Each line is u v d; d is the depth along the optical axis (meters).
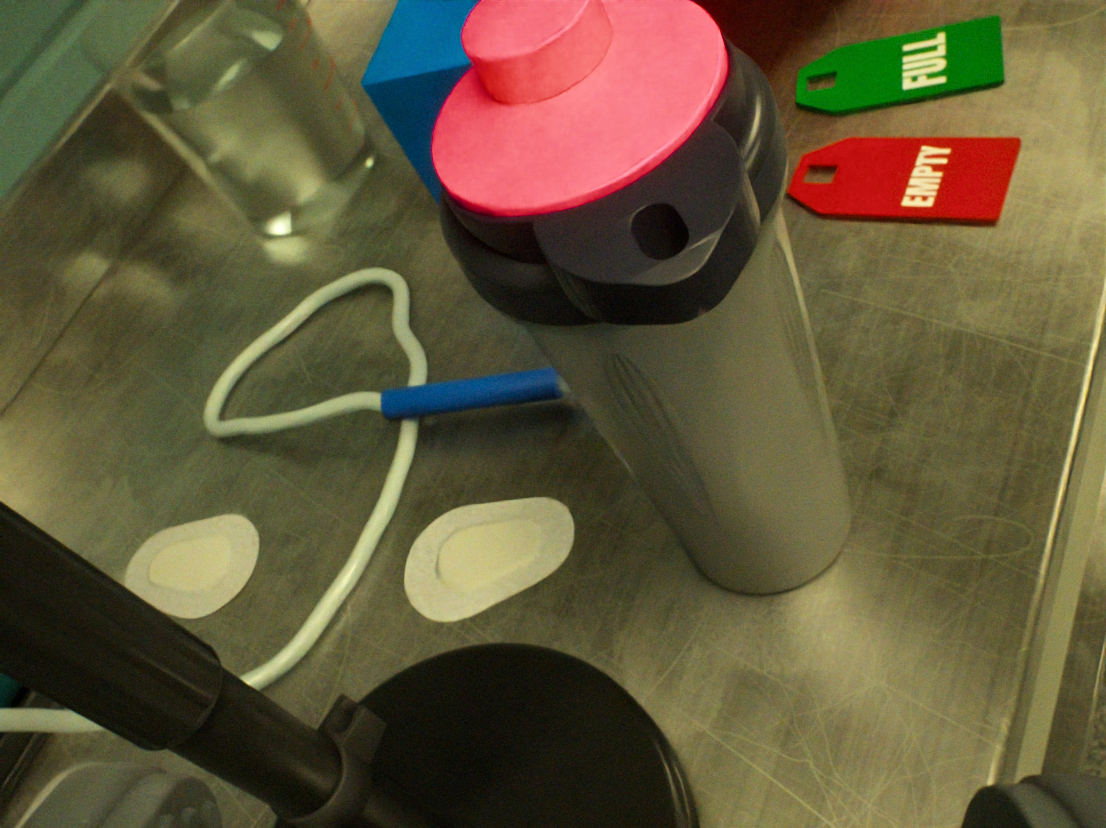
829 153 0.536
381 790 0.325
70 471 0.629
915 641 0.384
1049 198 0.472
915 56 0.552
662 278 0.235
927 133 0.522
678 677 0.411
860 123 0.544
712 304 0.242
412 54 0.521
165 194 0.771
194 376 0.635
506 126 0.279
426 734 0.411
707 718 0.397
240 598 0.521
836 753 0.373
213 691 0.260
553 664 0.412
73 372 0.686
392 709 0.426
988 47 0.536
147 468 0.603
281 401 0.592
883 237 0.496
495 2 0.287
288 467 0.560
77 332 0.711
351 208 0.672
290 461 0.562
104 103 0.720
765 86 0.279
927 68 0.544
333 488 0.539
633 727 0.385
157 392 0.640
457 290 0.589
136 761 0.488
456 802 0.386
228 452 0.585
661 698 0.409
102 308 0.716
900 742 0.367
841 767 0.369
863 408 0.448
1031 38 0.532
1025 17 0.542
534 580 0.461
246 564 0.530
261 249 0.684
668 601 0.431
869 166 0.521
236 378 0.613
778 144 0.275
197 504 0.571
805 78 0.575
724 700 0.399
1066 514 0.402
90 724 0.446
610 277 0.239
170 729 0.253
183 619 0.527
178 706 0.252
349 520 0.522
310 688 0.474
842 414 0.450
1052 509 0.393
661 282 0.235
